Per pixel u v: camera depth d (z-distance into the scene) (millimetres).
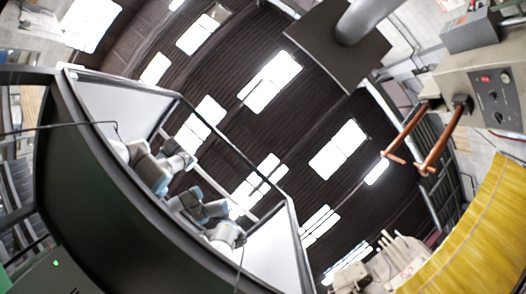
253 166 1401
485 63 263
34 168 307
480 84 348
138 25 5663
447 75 515
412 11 1865
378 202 7573
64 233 429
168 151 728
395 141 867
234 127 6864
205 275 357
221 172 7220
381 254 2644
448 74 505
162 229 341
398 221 7674
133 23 5571
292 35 469
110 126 800
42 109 258
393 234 7992
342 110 6652
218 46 6131
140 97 892
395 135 6866
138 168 485
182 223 396
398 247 2322
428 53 2189
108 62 6015
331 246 8090
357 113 6665
